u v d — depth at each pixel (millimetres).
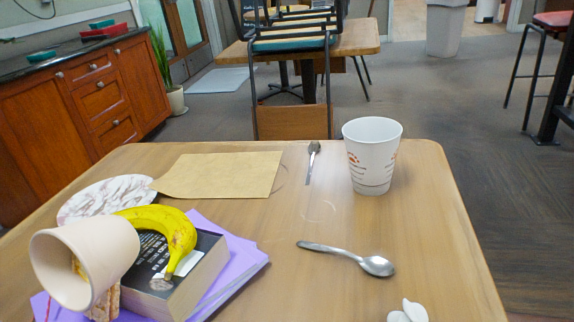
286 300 414
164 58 2909
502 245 1411
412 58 3850
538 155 1936
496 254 1375
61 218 588
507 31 4372
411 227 496
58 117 1843
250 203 591
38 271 347
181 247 380
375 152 512
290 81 3634
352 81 3404
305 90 1949
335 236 498
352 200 566
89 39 2210
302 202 576
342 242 486
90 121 2046
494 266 1326
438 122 2426
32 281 490
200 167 716
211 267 409
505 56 3532
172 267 364
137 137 2466
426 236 478
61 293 350
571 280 1238
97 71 2100
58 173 1843
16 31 1992
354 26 1873
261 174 665
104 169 760
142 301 364
